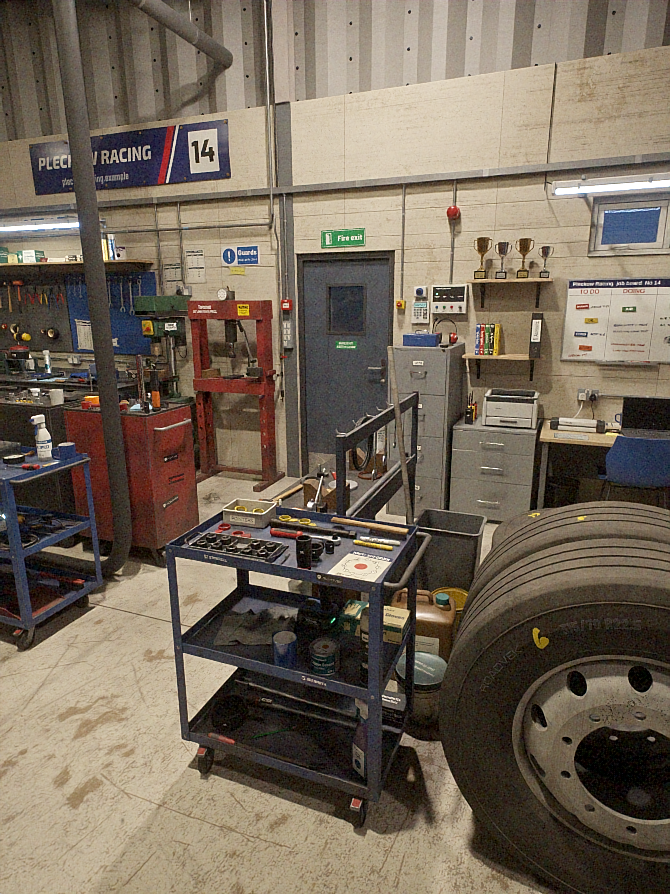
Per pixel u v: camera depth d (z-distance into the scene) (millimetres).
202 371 5147
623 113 3855
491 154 4202
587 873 1568
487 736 1587
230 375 5178
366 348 4966
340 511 2172
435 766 2085
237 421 5567
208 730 2082
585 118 3940
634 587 1357
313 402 5279
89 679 2575
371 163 4531
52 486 3750
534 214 4189
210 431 5463
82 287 5849
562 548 1626
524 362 4452
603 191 3999
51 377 5698
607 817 1483
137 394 5477
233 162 4956
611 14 3856
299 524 2048
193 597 3271
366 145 4513
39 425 2929
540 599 1447
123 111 5369
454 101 4212
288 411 5315
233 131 4891
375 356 4953
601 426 3955
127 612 3120
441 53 4203
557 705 1479
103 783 2025
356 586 1630
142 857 1759
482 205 4304
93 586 3104
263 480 5209
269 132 4721
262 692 2279
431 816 1887
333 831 1836
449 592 2943
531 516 2782
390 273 4704
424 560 3028
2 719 2338
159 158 5198
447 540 2945
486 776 1613
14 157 5810
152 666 2660
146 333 4989
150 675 2597
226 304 4889
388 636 1988
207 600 3237
